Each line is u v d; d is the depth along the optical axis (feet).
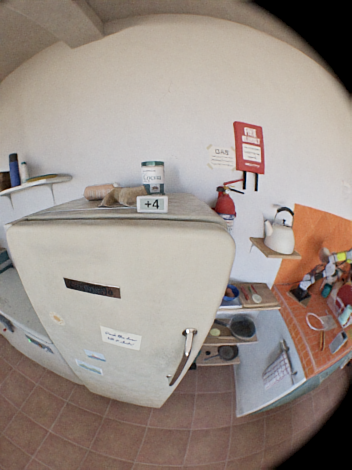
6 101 2.657
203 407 2.292
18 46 1.175
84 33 1.209
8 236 1.284
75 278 1.177
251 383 1.938
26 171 2.892
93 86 2.153
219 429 1.455
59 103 2.460
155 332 1.162
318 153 1.058
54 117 2.630
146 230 0.873
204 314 0.956
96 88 2.164
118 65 1.823
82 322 1.408
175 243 0.836
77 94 2.296
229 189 2.022
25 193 3.647
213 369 3.357
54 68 2.036
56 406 2.591
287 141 1.413
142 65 1.728
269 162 1.779
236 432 1.117
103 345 1.489
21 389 2.837
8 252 4.946
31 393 2.808
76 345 1.706
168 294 0.977
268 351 1.924
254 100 1.366
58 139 2.827
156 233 0.856
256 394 1.514
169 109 2.046
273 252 1.774
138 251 0.923
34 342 2.656
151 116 2.193
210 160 2.201
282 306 1.973
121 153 2.627
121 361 1.553
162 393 1.809
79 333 1.530
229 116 1.740
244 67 1.042
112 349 1.474
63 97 2.379
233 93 1.483
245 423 1.241
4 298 3.187
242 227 2.429
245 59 0.899
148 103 2.095
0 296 3.242
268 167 1.825
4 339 4.586
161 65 1.640
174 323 1.065
